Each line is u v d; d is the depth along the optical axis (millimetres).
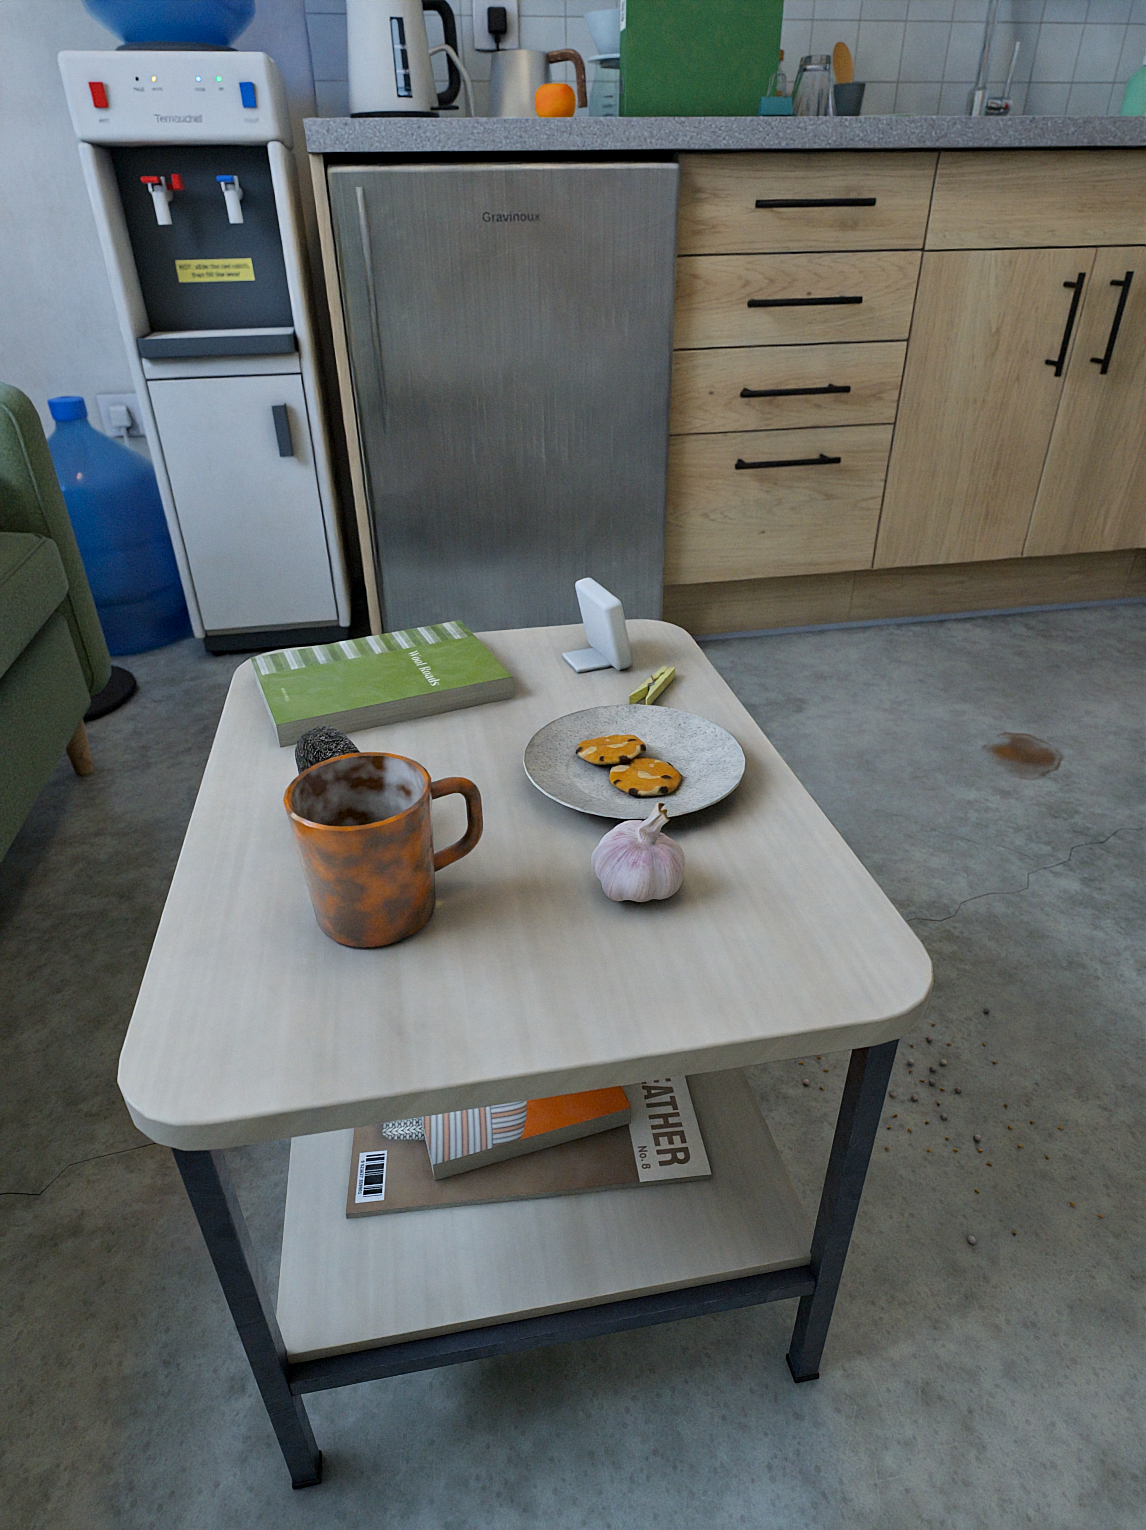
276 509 1761
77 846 1343
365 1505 654
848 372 1654
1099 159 1548
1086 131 1486
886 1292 776
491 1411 704
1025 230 1585
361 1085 450
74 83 1397
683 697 801
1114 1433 685
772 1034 475
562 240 1433
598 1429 692
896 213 1535
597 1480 664
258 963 525
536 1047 469
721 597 1906
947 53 1906
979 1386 713
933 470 1777
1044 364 1710
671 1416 699
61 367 1919
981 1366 726
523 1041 473
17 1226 839
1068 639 1922
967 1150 891
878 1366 727
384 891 511
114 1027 1043
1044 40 1925
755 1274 653
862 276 1576
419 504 1598
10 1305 778
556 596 1729
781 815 644
